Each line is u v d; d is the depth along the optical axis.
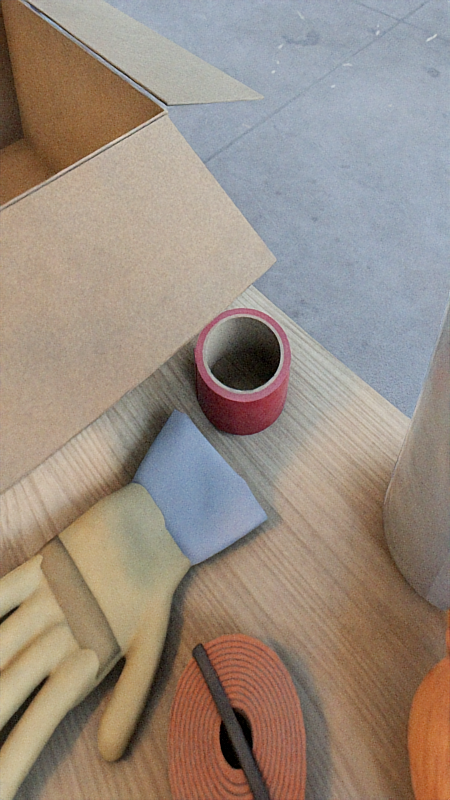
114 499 0.412
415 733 0.270
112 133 0.594
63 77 0.660
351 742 0.299
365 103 1.267
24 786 0.291
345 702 0.313
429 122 1.193
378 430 0.470
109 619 0.339
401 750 0.296
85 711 0.315
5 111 0.824
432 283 0.840
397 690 0.316
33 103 0.776
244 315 0.530
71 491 0.438
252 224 0.977
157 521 0.395
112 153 0.452
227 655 0.320
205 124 1.229
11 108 0.830
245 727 0.307
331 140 1.162
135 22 0.754
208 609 0.362
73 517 0.420
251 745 0.300
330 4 1.712
